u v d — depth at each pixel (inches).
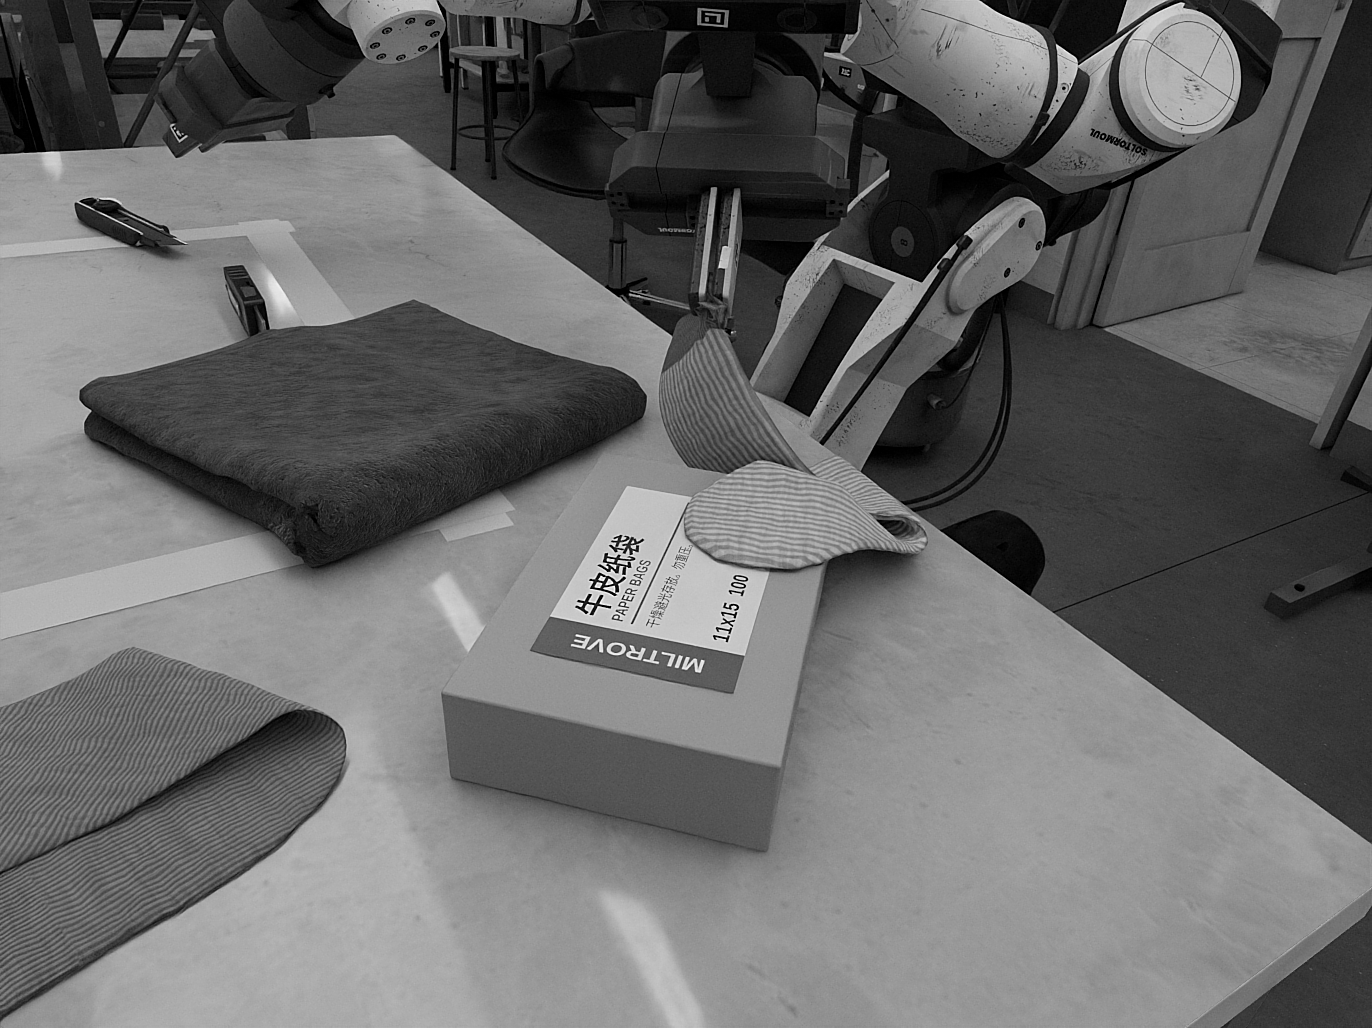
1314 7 114.90
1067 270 119.82
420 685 16.26
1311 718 62.96
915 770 15.29
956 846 14.08
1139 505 85.21
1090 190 40.04
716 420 19.57
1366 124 140.95
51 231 35.07
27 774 13.92
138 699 14.96
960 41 22.20
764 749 13.08
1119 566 76.79
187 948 12.05
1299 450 96.42
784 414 37.53
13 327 27.69
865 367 36.64
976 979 12.32
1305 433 99.88
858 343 36.17
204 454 19.92
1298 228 152.31
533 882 13.15
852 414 37.69
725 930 12.70
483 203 41.58
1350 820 55.77
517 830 13.86
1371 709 64.05
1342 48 141.50
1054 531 80.69
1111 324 123.28
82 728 14.68
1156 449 94.74
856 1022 11.75
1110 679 17.44
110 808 13.46
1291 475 91.76
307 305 30.43
